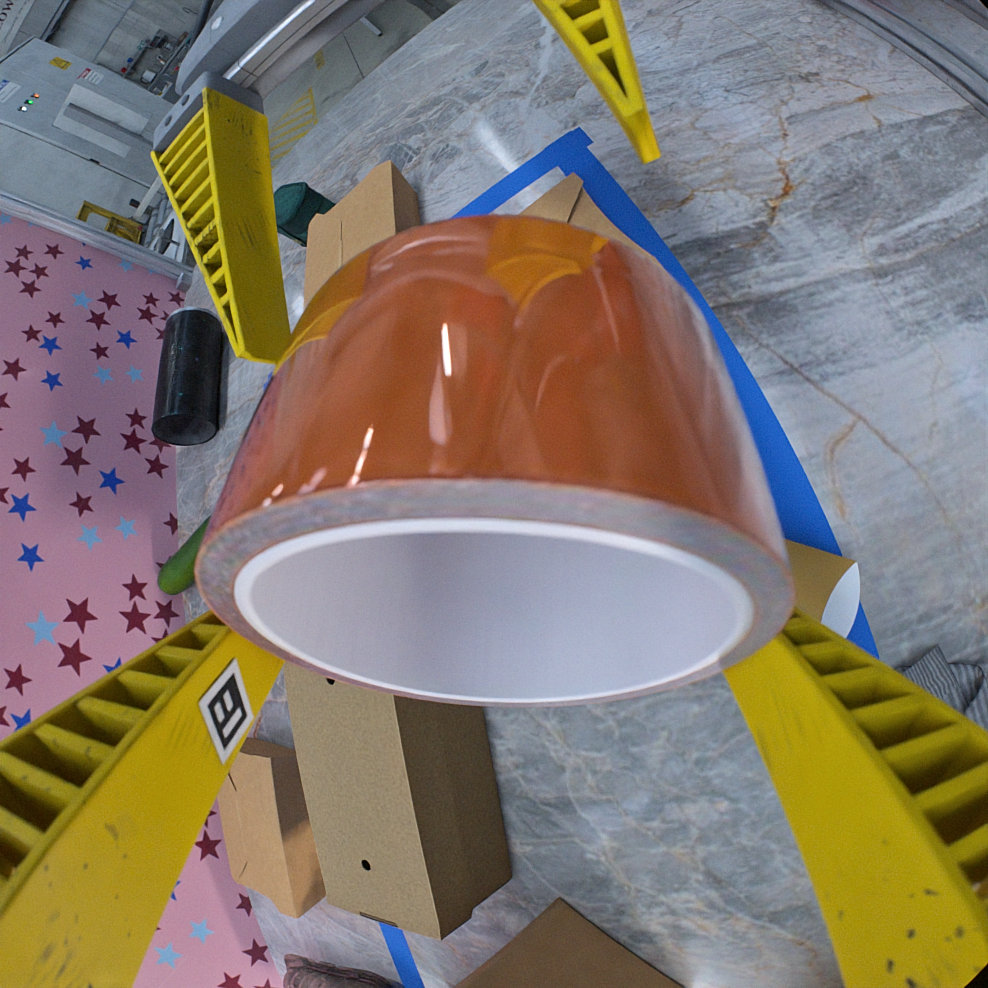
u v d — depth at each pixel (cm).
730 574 5.2
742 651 7.7
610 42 6.6
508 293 5.6
